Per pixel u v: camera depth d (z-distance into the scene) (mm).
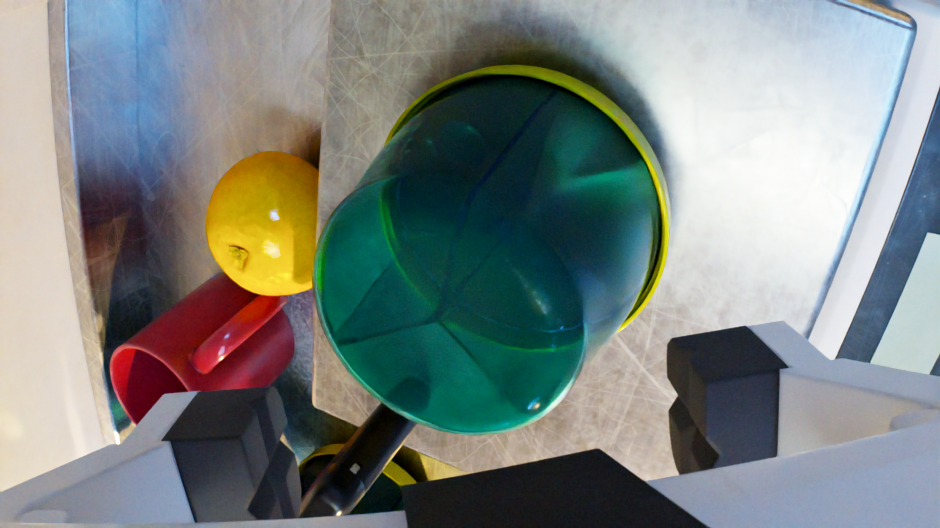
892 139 256
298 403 541
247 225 391
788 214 265
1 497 64
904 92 247
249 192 392
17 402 485
